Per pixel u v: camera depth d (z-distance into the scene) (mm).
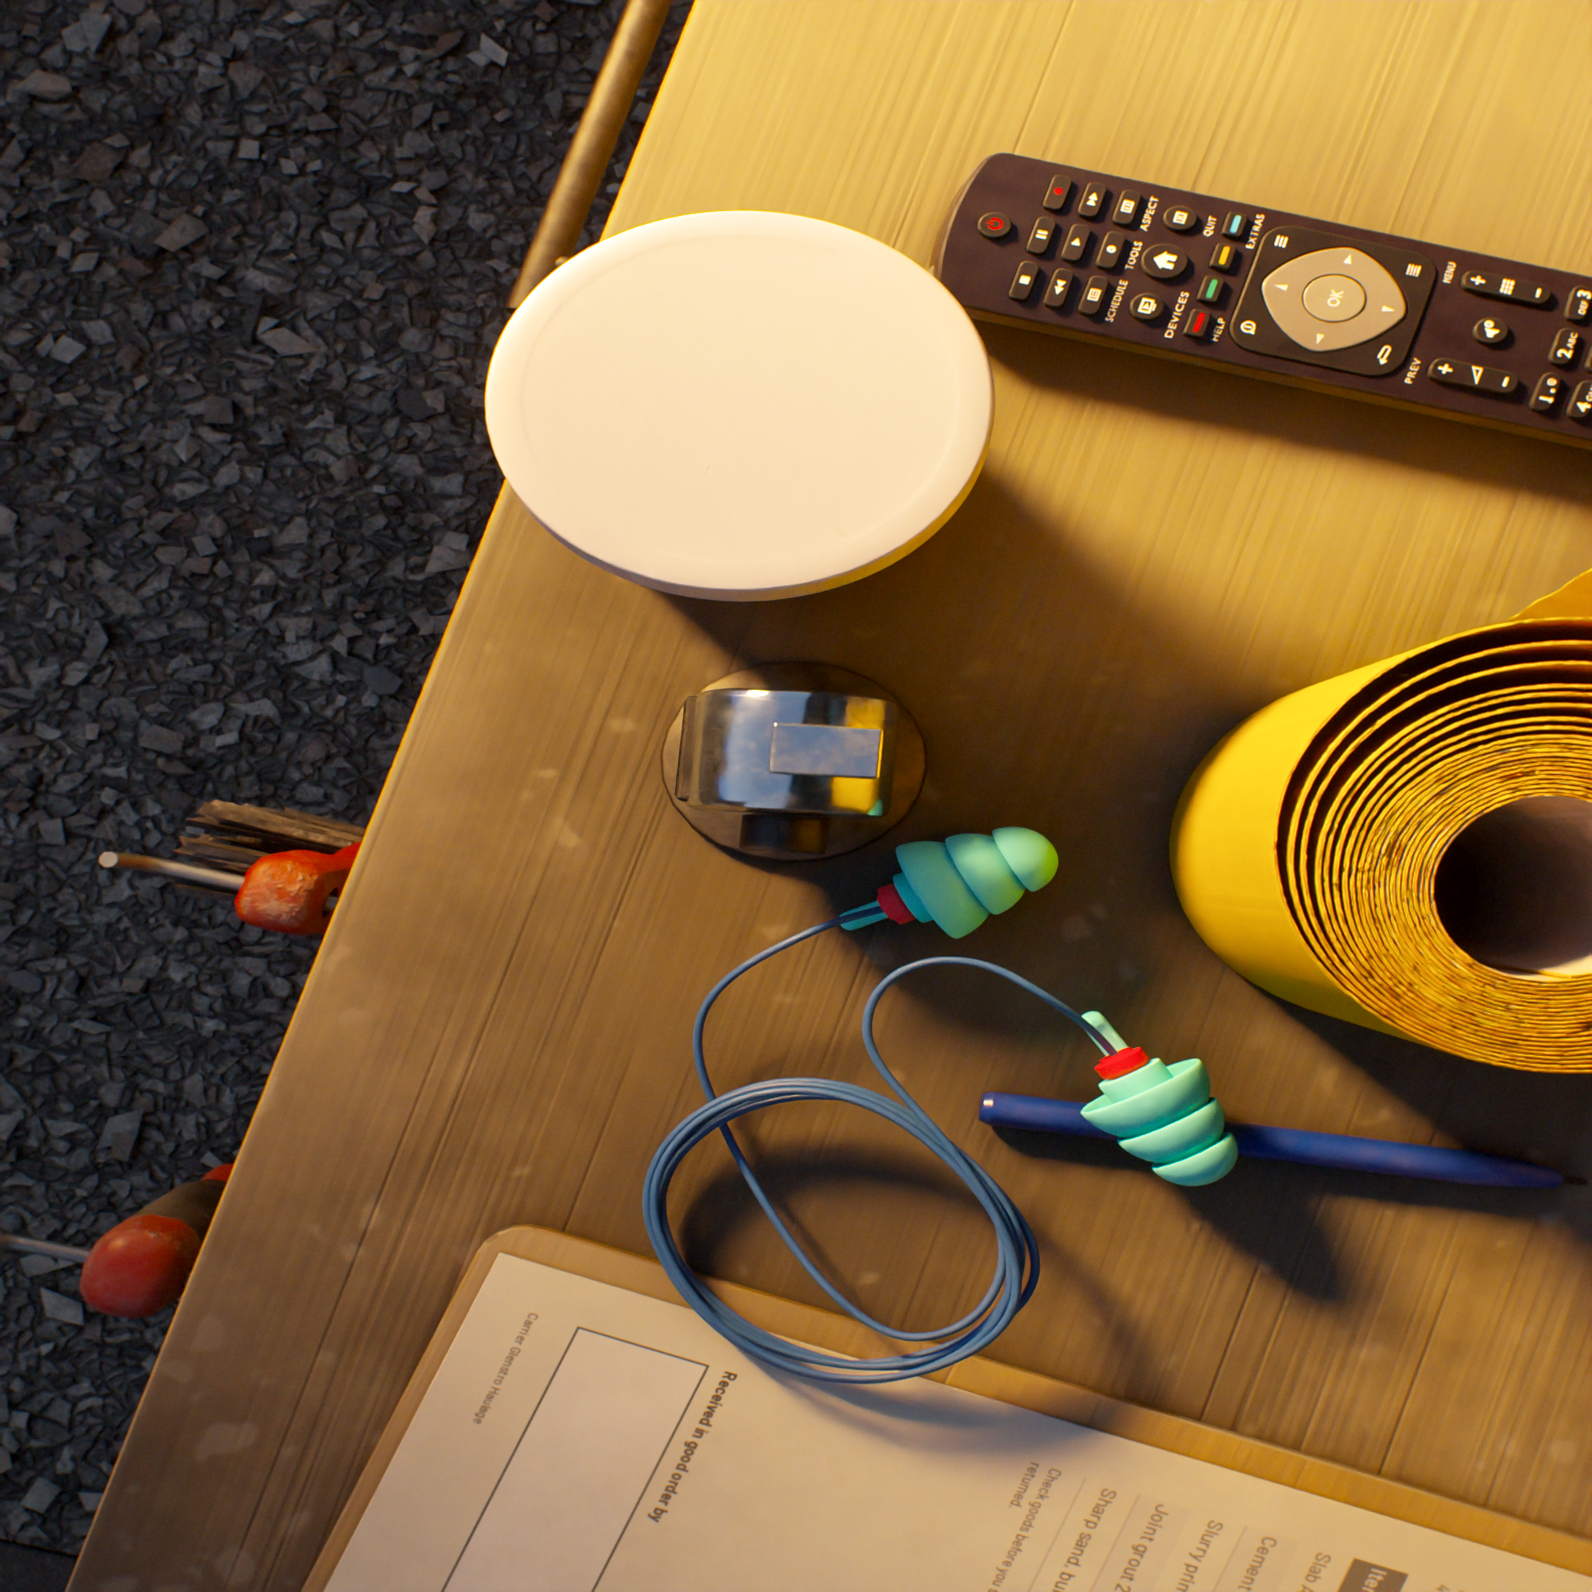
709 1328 485
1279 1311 491
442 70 1318
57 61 1318
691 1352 485
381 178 1315
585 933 495
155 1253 569
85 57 1318
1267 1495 483
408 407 1302
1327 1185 492
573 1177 492
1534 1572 483
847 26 505
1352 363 479
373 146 1315
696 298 426
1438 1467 489
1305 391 500
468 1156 493
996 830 474
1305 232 481
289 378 1309
